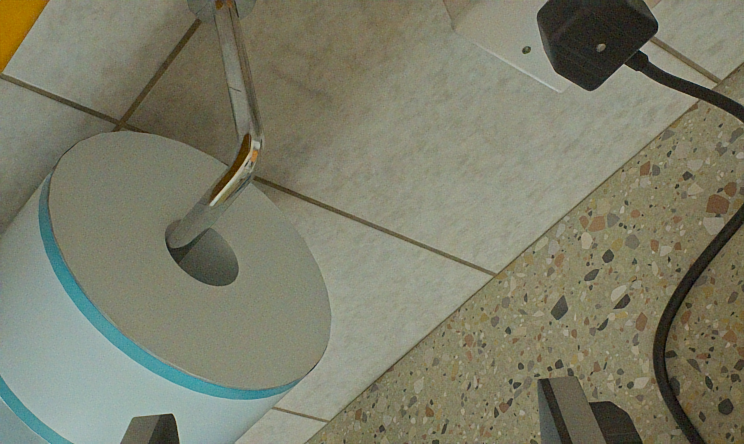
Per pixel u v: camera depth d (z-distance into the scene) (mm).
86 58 542
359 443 812
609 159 683
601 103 644
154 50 547
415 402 776
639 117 660
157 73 558
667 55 626
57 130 573
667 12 601
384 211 675
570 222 712
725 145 636
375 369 807
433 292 750
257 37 554
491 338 736
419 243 706
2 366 456
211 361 444
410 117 619
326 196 654
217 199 457
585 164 682
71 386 442
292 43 561
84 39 534
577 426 170
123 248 455
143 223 474
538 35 547
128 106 570
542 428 191
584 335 672
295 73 577
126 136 508
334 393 820
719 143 639
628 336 646
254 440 845
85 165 475
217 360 447
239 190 455
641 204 670
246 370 455
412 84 600
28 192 601
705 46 627
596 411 182
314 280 531
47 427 456
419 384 779
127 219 469
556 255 712
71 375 440
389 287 735
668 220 650
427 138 635
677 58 629
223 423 466
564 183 692
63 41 532
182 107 578
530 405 689
